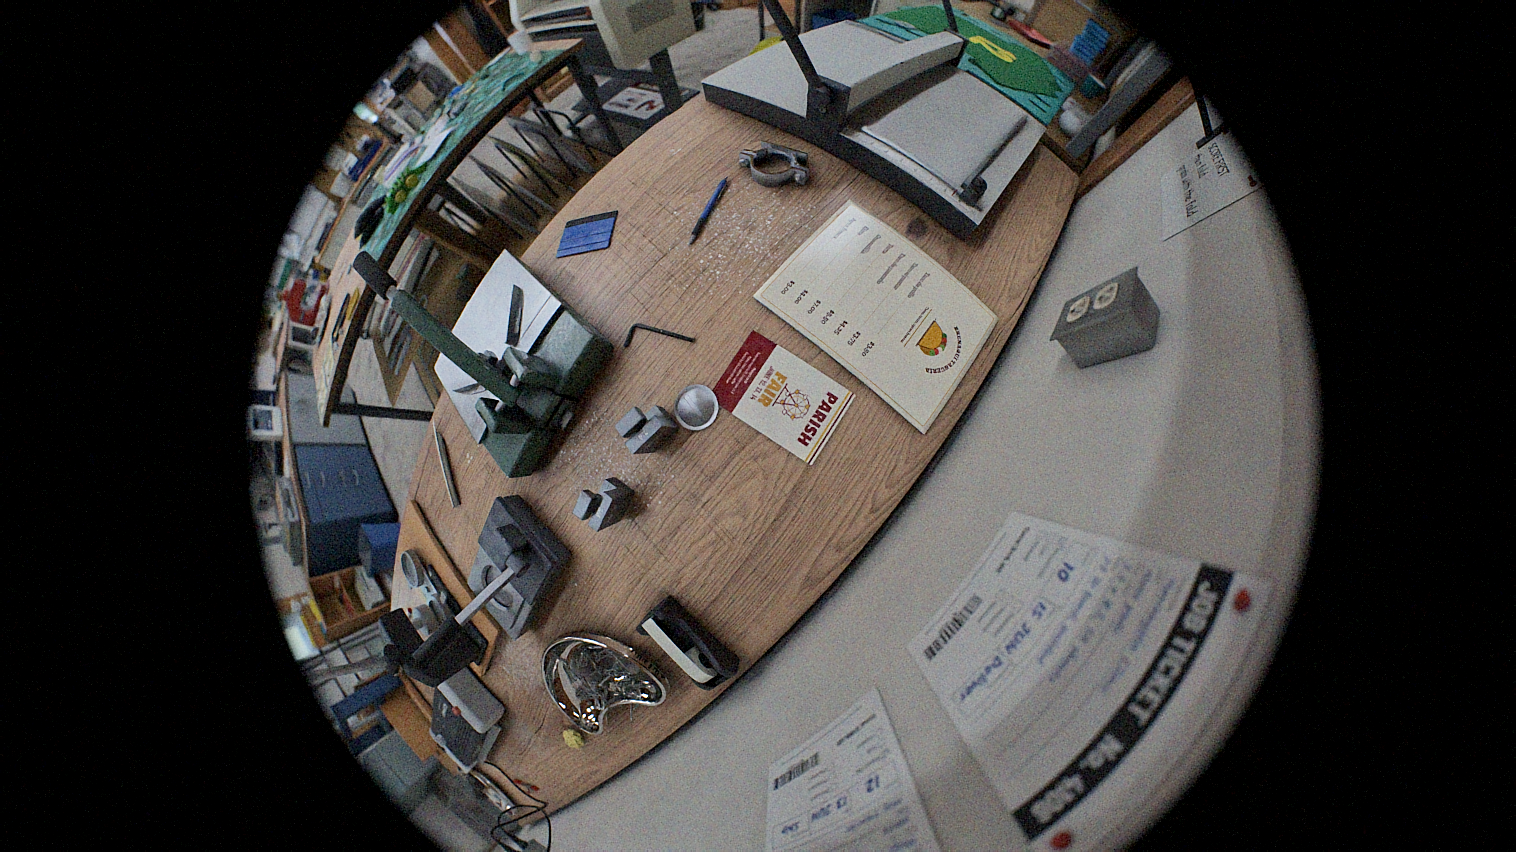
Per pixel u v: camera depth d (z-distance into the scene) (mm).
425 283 877
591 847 199
